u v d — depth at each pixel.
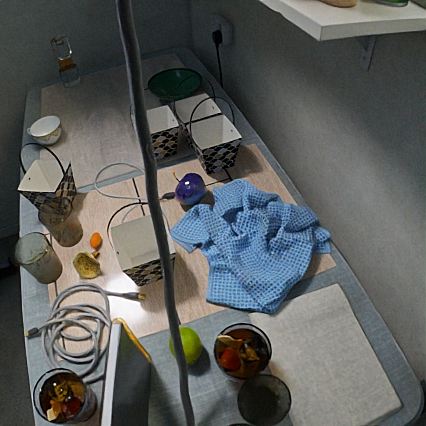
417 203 0.516
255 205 0.801
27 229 0.817
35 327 0.639
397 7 0.366
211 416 0.535
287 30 0.728
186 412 0.490
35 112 1.149
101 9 1.229
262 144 0.949
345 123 0.648
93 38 1.308
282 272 0.660
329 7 0.358
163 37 1.409
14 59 1.247
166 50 1.358
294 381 0.558
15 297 1.682
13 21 1.134
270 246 0.708
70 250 0.769
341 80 0.612
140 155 0.952
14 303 1.660
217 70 1.285
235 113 1.046
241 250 0.712
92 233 0.795
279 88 0.866
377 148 0.577
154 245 0.746
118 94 1.165
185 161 0.926
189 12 1.357
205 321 0.647
